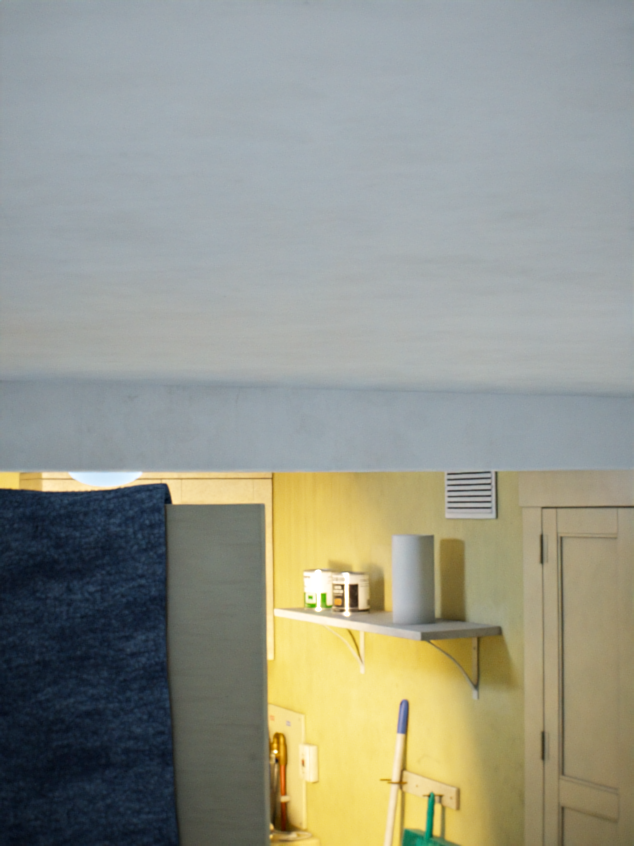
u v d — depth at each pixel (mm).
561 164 637
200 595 1242
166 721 1223
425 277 970
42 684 1235
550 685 3068
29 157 609
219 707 1233
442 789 3491
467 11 430
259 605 1236
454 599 3498
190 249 849
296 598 4371
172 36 451
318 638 4219
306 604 3895
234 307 1111
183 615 1242
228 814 1225
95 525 1239
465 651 3442
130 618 1231
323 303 1095
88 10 423
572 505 3011
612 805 2841
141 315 1150
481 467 2070
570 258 895
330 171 649
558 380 1861
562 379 1845
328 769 4135
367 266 922
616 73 495
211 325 1224
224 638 1237
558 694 3040
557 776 3028
